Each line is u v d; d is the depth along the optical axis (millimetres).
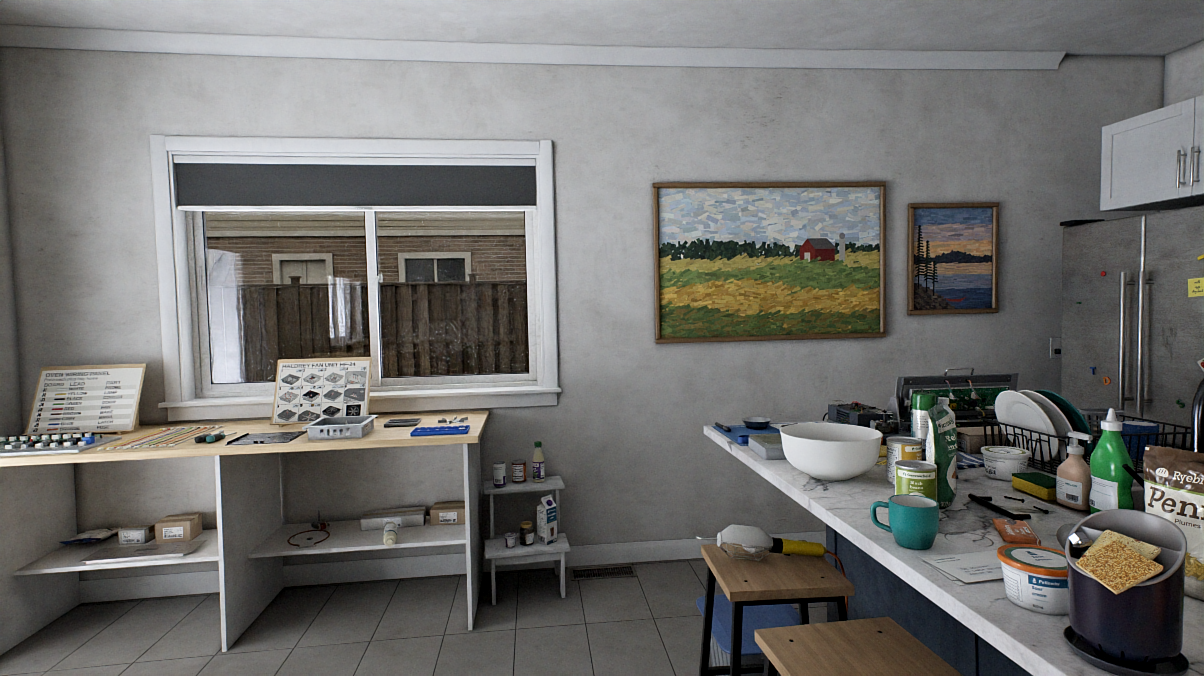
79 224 3183
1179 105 3080
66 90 3153
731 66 3492
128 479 3256
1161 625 809
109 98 3174
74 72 3154
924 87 3623
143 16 2974
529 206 3427
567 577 3366
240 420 3300
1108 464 1375
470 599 2836
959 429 2086
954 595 1056
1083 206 3756
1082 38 3468
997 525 1344
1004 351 3742
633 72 3443
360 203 3345
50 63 3141
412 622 2929
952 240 3668
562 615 2956
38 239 3167
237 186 3273
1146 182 3250
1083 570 855
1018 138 3696
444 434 2789
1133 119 3303
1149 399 3001
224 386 3389
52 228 3171
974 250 3685
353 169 3328
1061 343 3482
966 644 1774
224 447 2652
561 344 3462
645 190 3477
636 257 3487
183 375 3263
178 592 3293
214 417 3274
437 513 3259
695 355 3545
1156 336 2967
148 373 3244
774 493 3628
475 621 2921
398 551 3414
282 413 3113
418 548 3425
